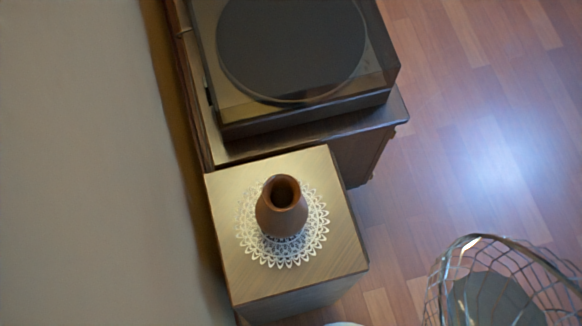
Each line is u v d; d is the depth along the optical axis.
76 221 0.313
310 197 0.901
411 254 1.536
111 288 0.349
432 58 1.779
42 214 0.264
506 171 1.630
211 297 0.950
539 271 1.518
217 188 0.908
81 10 0.479
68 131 0.343
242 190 0.906
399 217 1.577
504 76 1.752
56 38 0.373
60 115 0.335
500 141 1.666
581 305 1.484
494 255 1.535
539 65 1.766
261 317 1.188
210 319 0.852
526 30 1.817
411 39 1.807
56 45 0.368
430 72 1.759
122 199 0.444
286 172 0.918
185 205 0.903
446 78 1.751
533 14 1.840
